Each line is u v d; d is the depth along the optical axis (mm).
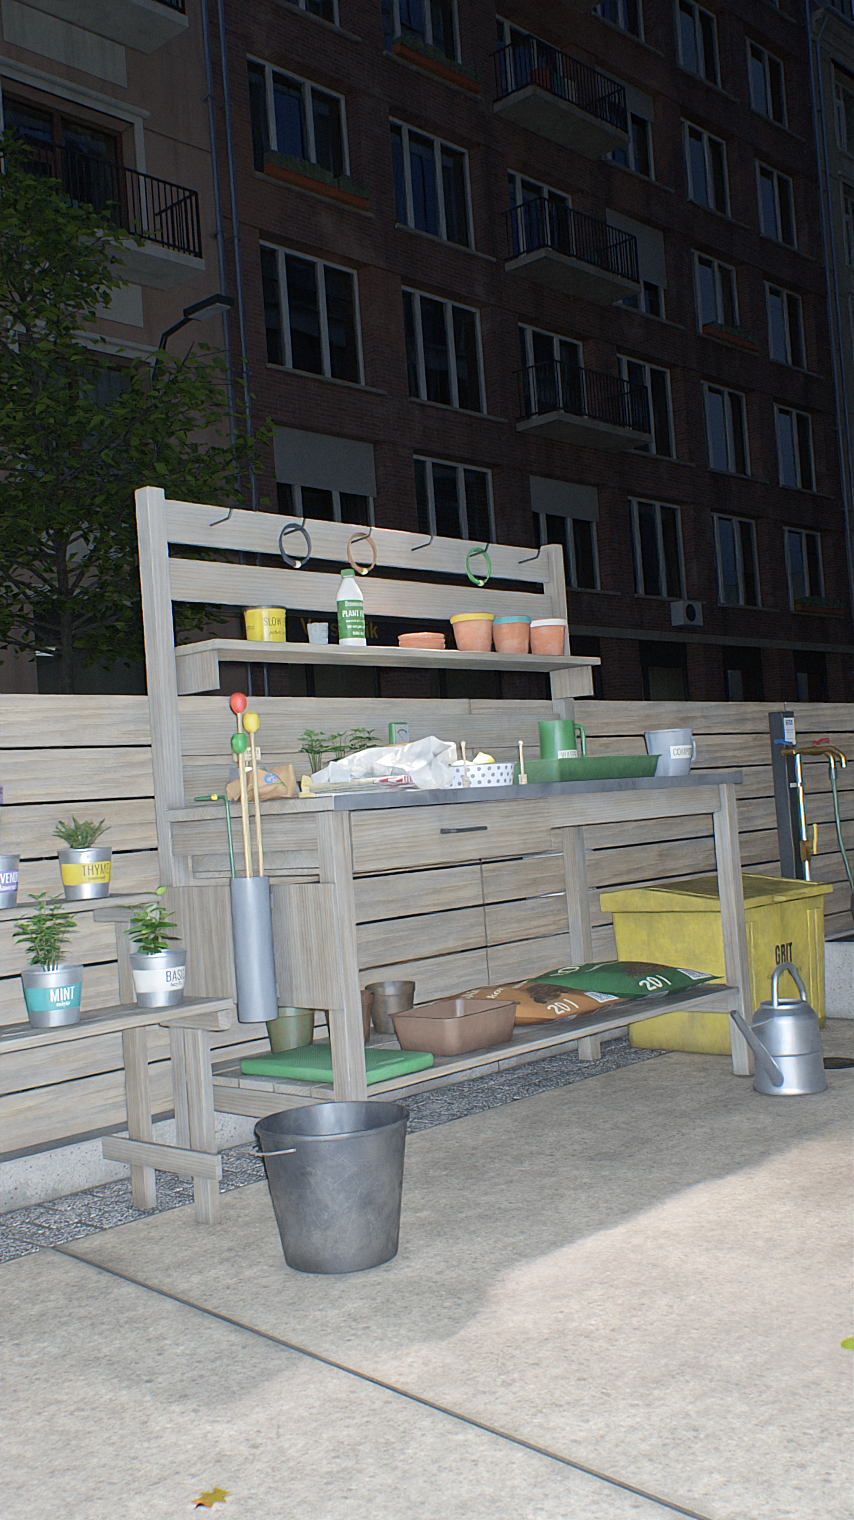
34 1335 2365
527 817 3420
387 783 3103
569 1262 2536
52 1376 2181
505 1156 3323
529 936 4542
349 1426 1927
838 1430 1815
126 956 3111
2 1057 3169
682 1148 3282
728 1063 4247
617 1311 2281
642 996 3843
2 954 3190
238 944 3000
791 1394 1930
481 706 4457
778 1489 1676
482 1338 2207
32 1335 2365
